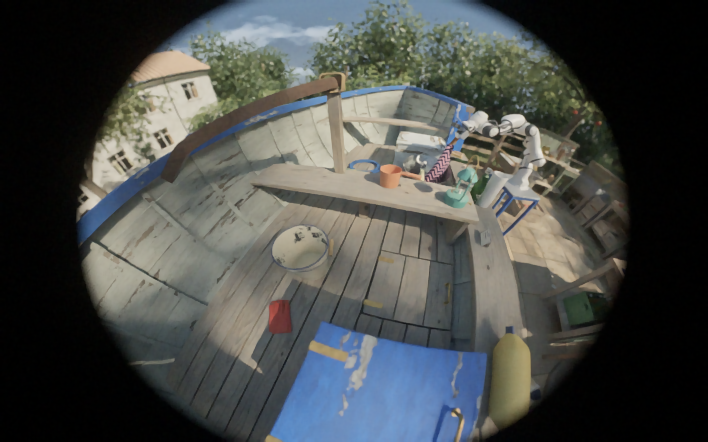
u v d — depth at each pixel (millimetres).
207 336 524
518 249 1554
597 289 911
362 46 8162
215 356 470
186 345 466
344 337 356
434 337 557
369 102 2144
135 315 339
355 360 313
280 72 12243
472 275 610
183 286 586
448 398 219
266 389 399
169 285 520
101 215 240
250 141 905
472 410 181
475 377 244
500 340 358
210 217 754
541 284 1187
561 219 1885
